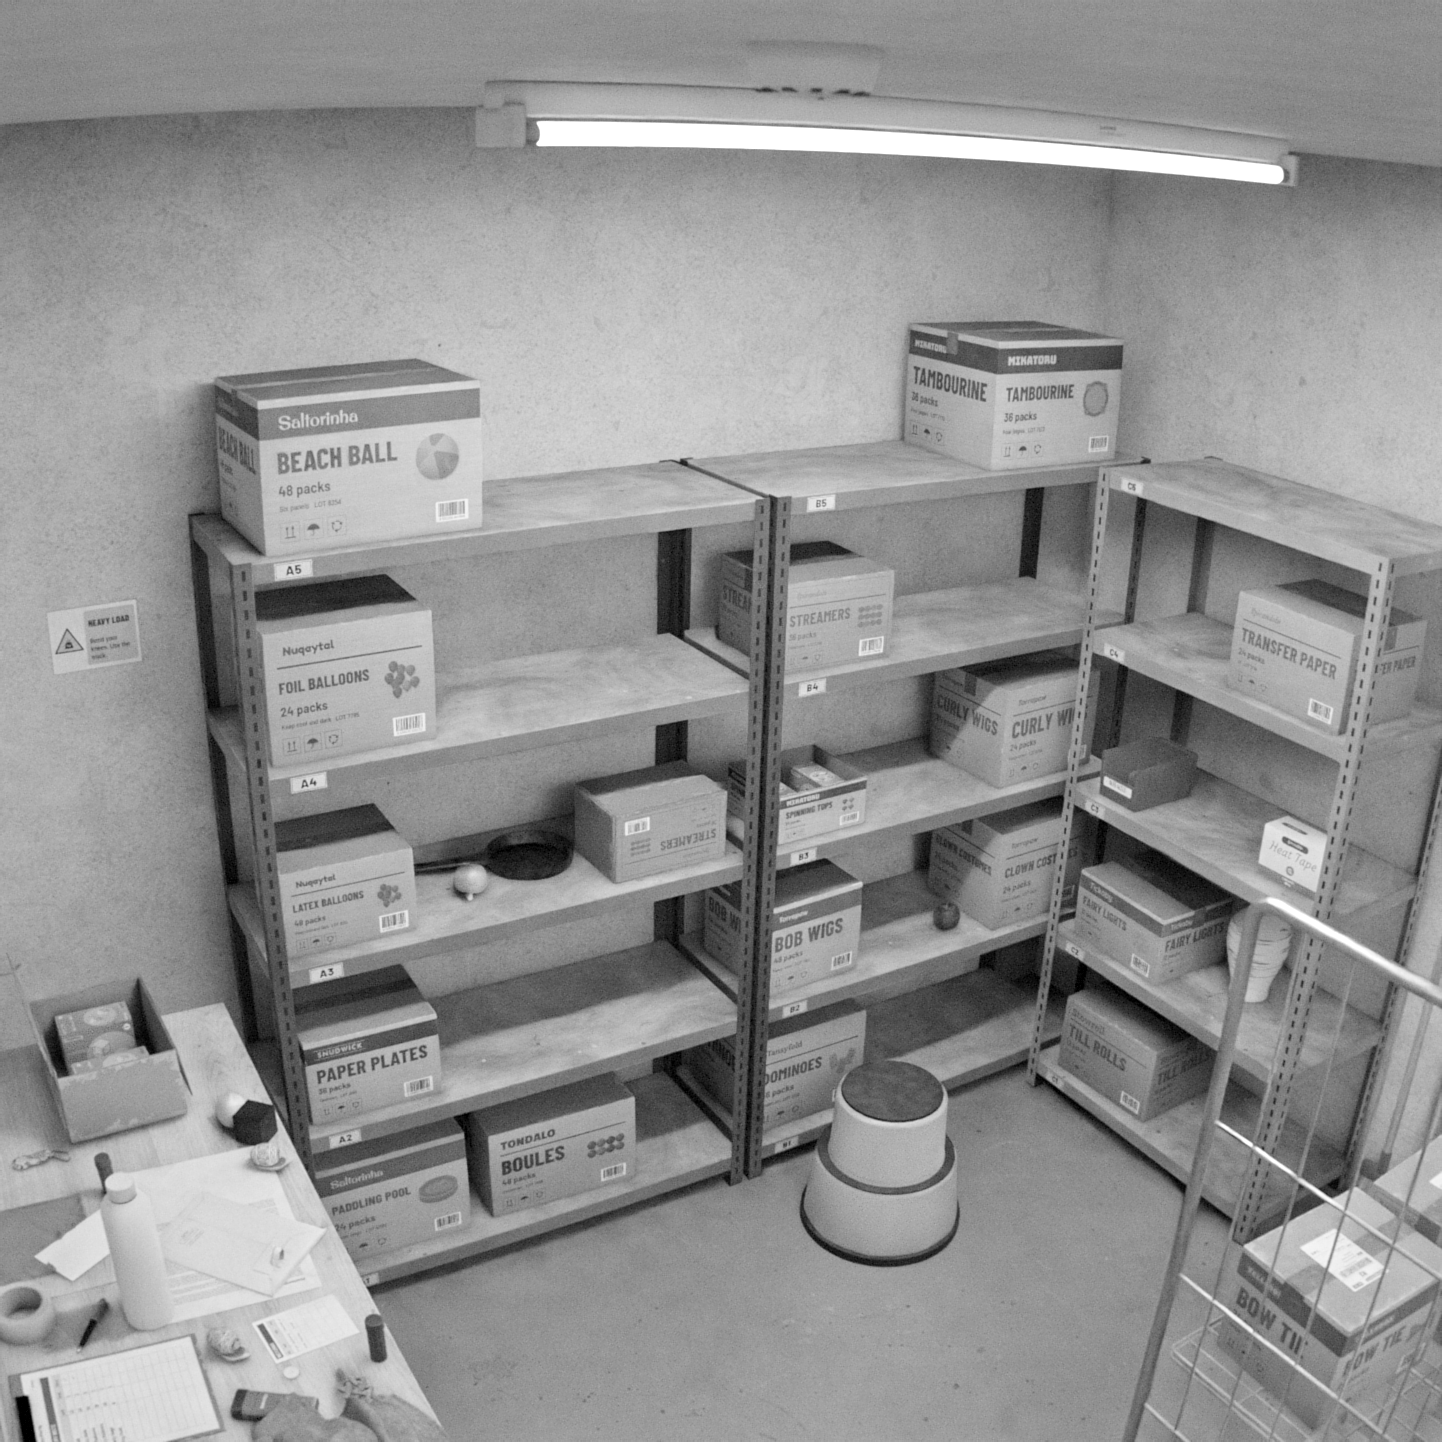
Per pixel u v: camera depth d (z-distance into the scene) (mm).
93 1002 2871
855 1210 3621
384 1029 3277
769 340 3710
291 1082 3143
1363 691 3131
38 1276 2265
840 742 4237
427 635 3048
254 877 3447
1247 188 3695
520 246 3302
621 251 3431
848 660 3625
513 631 3602
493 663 3576
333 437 2801
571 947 3982
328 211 3054
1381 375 3439
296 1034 3114
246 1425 2017
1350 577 3630
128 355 2934
